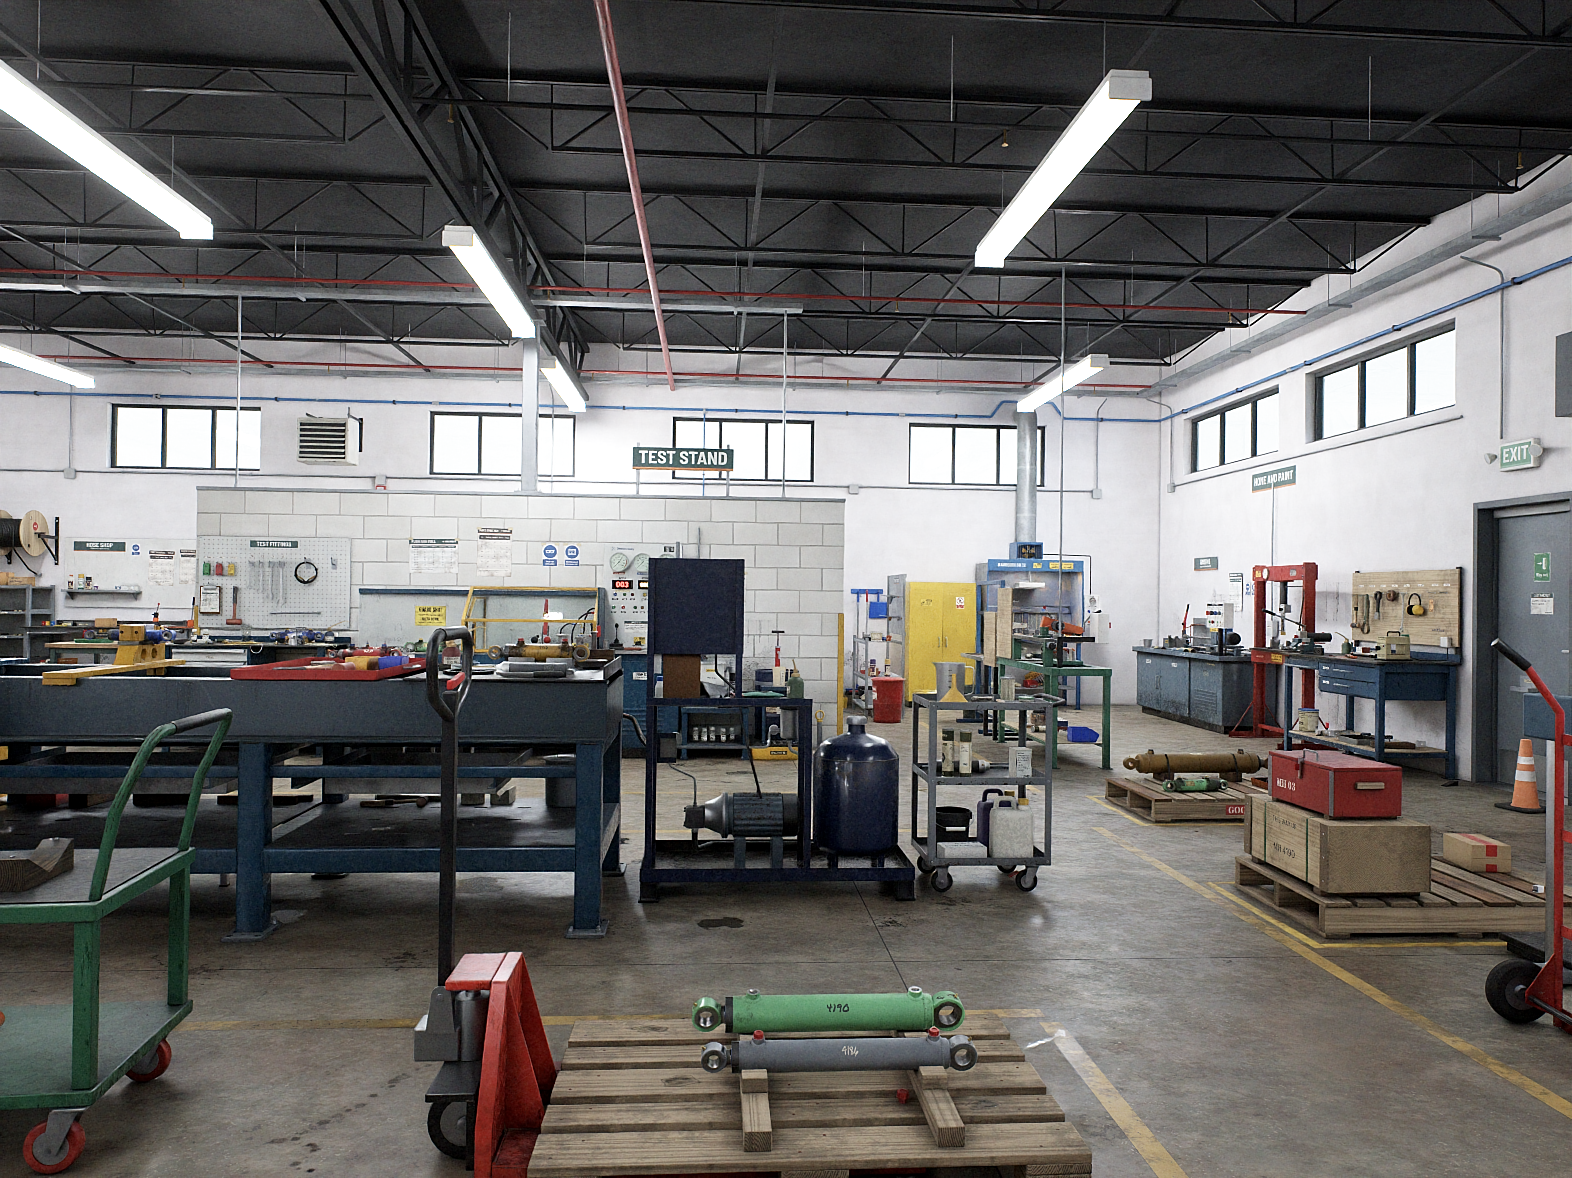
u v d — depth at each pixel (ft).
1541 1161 8.716
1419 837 14.648
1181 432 44.961
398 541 31.534
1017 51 20.583
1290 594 36.335
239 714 14.277
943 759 16.785
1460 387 28.192
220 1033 10.914
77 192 28.579
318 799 17.257
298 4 19.300
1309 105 22.898
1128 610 46.898
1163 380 42.782
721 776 26.954
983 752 31.794
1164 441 46.643
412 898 15.831
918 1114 8.366
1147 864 18.441
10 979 12.349
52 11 19.625
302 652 31.310
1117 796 24.412
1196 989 12.501
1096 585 46.803
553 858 14.278
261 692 14.300
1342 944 14.221
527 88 22.540
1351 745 29.032
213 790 14.942
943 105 23.074
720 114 19.618
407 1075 10.016
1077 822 21.878
